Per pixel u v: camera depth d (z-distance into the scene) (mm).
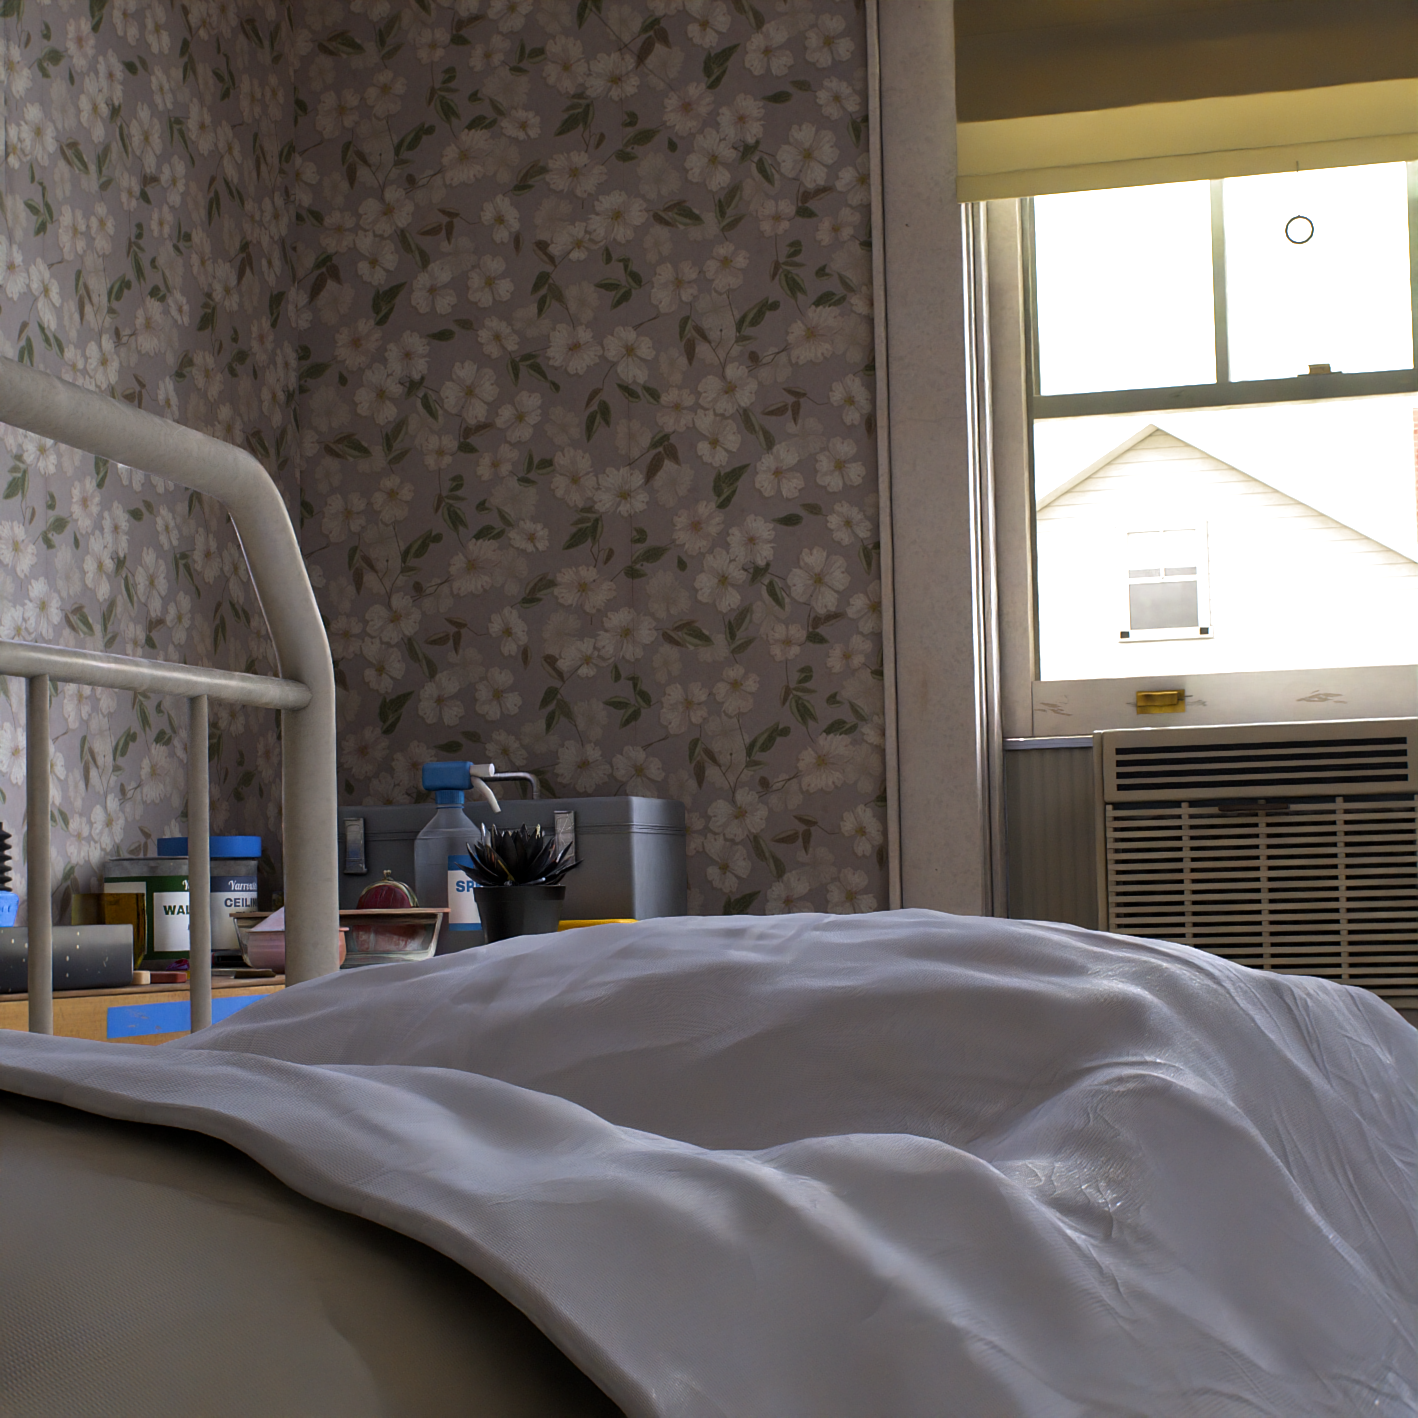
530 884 3555
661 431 4104
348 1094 655
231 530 4060
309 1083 653
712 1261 632
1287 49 3842
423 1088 693
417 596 4197
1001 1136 1005
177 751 3897
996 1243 765
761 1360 615
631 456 4115
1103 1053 1097
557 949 1244
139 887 3555
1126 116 3899
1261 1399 845
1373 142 3800
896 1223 735
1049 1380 723
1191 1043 1160
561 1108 711
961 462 3959
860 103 4044
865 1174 749
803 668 4028
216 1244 552
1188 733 3722
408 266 4226
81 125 3736
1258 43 3853
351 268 4252
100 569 3734
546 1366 590
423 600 4194
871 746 3995
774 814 4029
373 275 4241
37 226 3629
